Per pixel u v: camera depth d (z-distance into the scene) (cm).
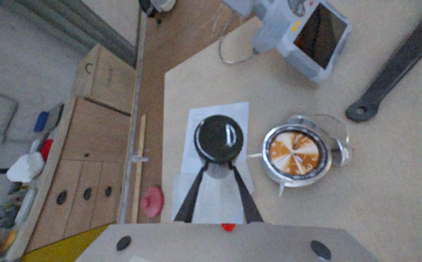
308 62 22.0
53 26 169.5
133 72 190.0
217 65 44.6
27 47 158.0
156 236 7.0
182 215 10.5
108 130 151.4
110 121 155.0
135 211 48.1
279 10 24.0
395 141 22.6
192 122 44.6
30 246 100.8
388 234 21.2
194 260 5.7
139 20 305.3
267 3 24.7
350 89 26.4
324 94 28.1
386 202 21.7
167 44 63.5
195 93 46.9
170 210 41.3
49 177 108.5
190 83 49.4
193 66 50.6
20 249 96.4
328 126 26.6
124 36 263.7
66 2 187.3
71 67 183.7
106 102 151.4
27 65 154.7
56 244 109.3
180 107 49.2
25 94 149.0
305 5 25.4
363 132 24.3
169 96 54.0
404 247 20.5
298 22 23.6
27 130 145.2
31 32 163.2
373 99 24.0
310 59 22.0
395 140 22.6
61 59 177.4
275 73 34.1
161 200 42.3
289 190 27.4
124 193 54.8
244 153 33.6
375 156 23.1
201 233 6.9
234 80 39.9
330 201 24.3
